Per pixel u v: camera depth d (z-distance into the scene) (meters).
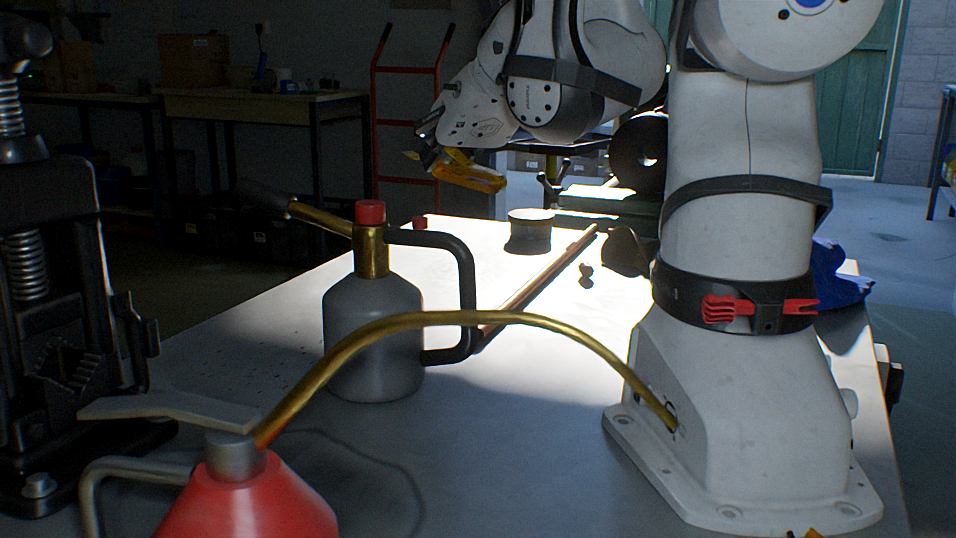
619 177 1.399
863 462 0.589
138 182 4.196
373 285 0.660
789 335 0.554
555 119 0.697
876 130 6.172
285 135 4.346
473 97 0.866
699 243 0.562
